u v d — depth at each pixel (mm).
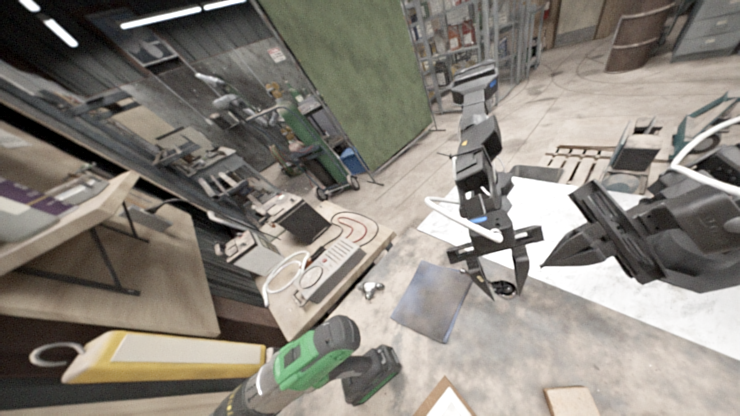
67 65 2896
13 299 287
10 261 279
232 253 812
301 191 3379
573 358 308
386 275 520
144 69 3274
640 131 1191
